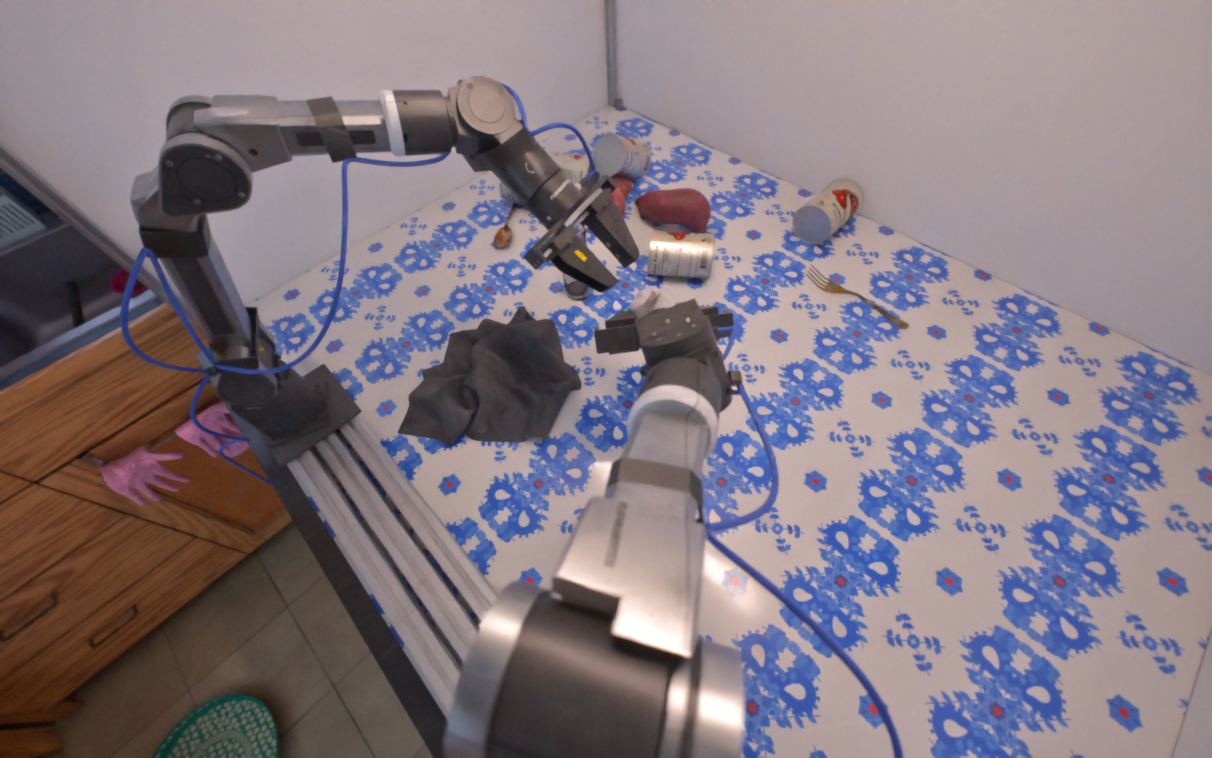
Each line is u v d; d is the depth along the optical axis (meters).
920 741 0.486
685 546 0.190
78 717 1.314
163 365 0.503
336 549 0.629
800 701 0.510
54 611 1.094
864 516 0.616
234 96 0.413
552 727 0.144
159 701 1.326
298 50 0.727
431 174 1.003
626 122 1.188
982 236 0.812
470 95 0.457
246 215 0.807
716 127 1.065
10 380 0.819
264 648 1.387
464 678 0.150
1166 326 0.708
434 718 0.520
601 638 0.162
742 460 0.668
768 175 1.036
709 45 0.957
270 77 0.722
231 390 0.571
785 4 0.811
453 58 0.896
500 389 0.739
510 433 0.709
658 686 0.150
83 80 0.595
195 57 0.653
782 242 0.914
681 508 0.211
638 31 1.058
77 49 0.578
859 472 0.649
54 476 0.938
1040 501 0.615
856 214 0.949
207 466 1.178
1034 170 0.707
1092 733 0.483
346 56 0.775
